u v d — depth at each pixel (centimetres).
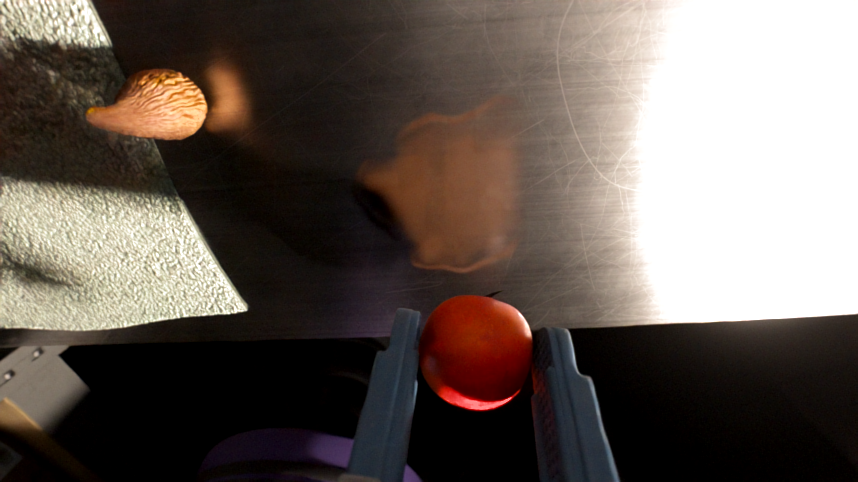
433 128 18.0
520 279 23.0
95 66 16.5
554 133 17.9
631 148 18.2
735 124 17.4
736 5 14.7
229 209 20.7
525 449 115.9
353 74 16.7
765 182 19.0
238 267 23.0
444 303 16.4
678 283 22.8
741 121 17.3
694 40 15.5
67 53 16.2
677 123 17.5
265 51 16.2
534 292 23.5
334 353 66.5
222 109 17.6
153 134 15.1
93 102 17.4
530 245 21.6
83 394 43.4
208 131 18.3
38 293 24.6
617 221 20.5
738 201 19.6
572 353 14.0
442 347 14.8
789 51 15.6
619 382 164.3
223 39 16.0
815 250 21.2
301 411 103.6
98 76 16.7
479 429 123.5
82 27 15.6
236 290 24.1
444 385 14.9
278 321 25.5
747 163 18.4
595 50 15.9
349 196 20.1
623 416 144.7
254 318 25.4
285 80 16.9
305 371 138.0
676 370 159.1
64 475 44.7
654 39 15.5
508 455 114.6
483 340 14.3
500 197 19.9
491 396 14.5
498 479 108.4
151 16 15.5
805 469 106.8
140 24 15.7
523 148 18.4
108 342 27.4
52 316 25.8
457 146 18.4
